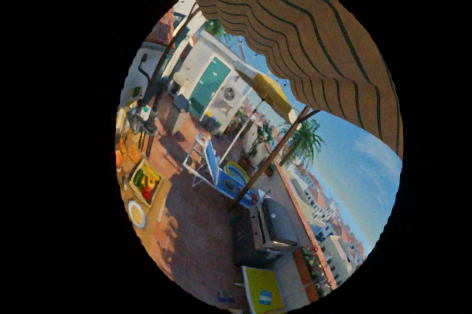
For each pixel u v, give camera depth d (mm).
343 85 697
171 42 1153
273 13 526
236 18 869
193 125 3864
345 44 322
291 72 1084
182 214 1525
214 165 2456
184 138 2975
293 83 1542
